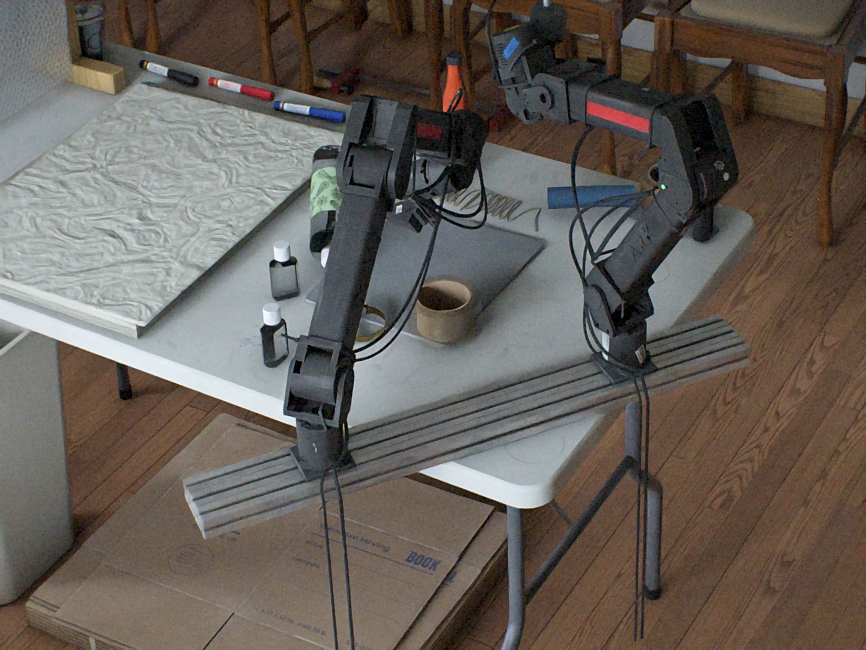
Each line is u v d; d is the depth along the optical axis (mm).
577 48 4975
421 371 2618
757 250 4239
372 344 2554
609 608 3311
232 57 5160
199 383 2648
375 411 2548
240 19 5356
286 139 3135
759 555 3406
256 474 2398
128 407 3863
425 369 2622
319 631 3201
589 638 3253
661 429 3721
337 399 2347
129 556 3382
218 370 2643
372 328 2710
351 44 5192
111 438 3780
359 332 2703
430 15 4514
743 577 3360
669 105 2275
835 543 3423
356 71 4995
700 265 2806
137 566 3358
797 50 4045
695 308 2736
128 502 3519
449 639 3247
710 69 4786
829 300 4063
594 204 2383
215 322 2742
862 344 3925
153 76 3400
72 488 3656
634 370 2505
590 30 4282
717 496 3546
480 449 2461
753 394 3801
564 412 2491
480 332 2689
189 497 2380
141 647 3192
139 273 2817
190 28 5323
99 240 2899
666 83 4250
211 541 3404
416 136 2424
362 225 2383
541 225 2919
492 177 3047
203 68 3417
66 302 2762
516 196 2995
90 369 3980
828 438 3674
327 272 2380
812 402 3770
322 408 2361
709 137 2299
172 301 2773
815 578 3350
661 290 2756
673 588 3346
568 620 3291
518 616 2775
